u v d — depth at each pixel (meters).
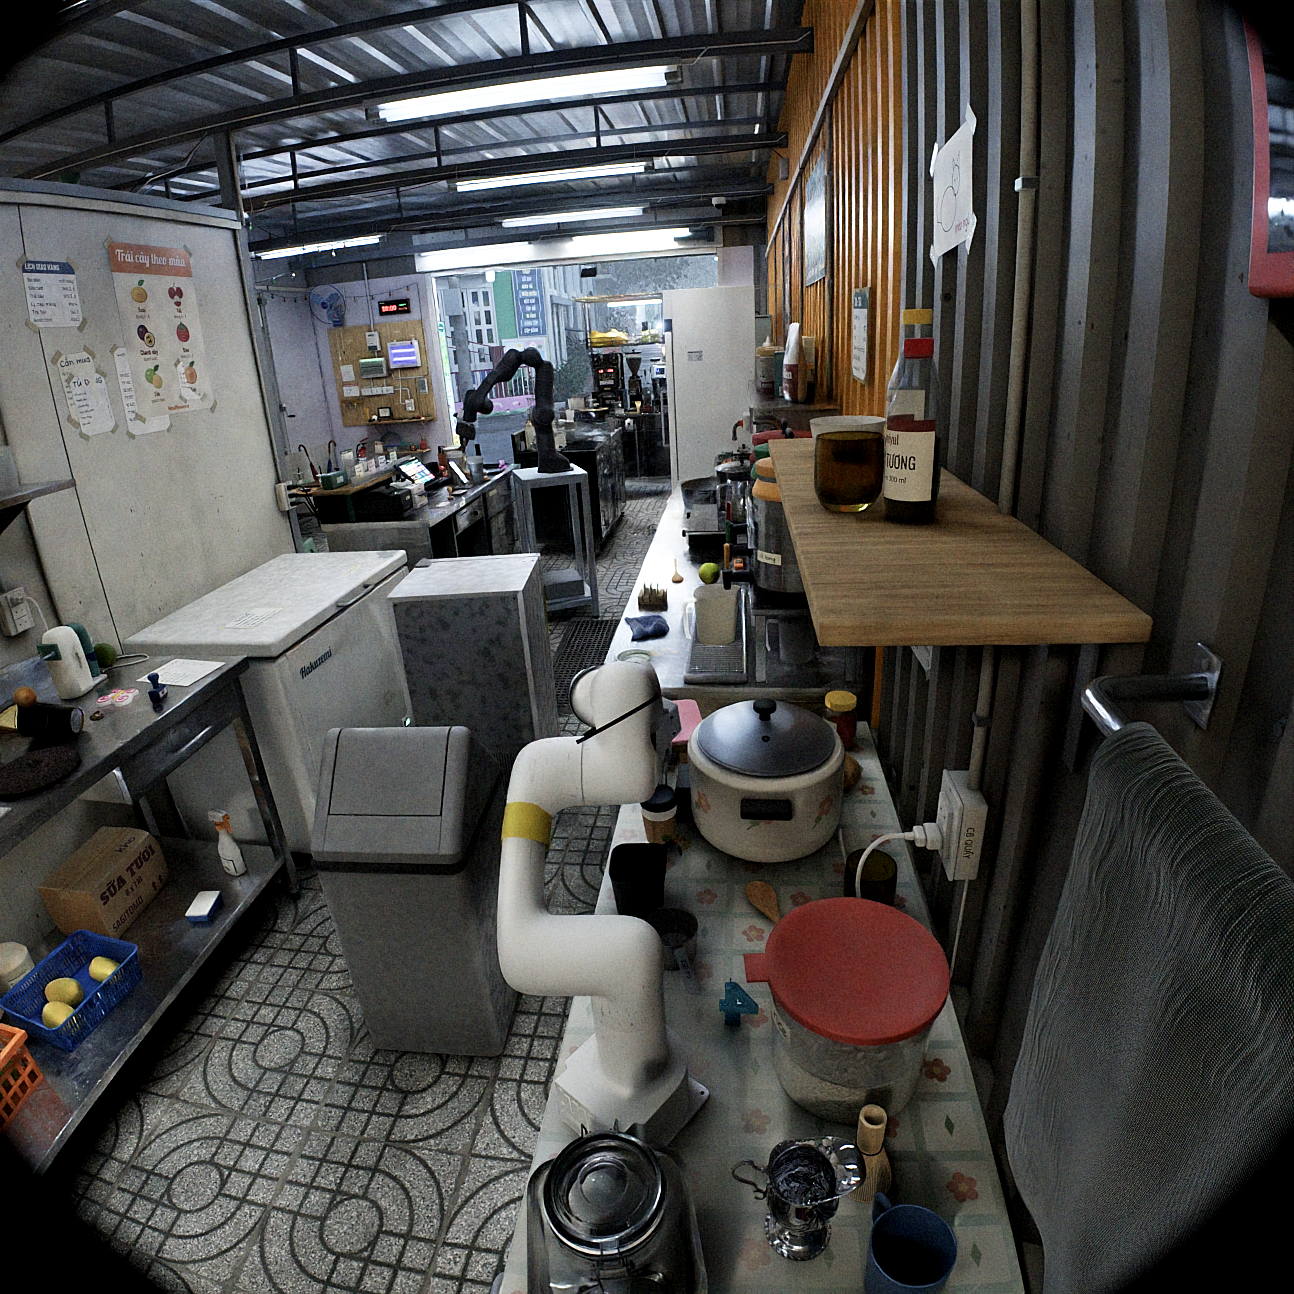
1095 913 0.390
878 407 1.590
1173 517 0.516
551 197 6.883
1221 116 0.407
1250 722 0.426
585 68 2.498
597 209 5.453
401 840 1.535
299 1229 1.334
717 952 1.049
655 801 1.231
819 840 1.191
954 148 0.929
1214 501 0.433
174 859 2.227
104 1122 1.527
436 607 2.508
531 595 2.661
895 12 1.216
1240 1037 0.256
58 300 2.019
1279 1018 0.230
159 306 2.454
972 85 0.846
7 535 1.883
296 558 3.043
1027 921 0.801
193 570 2.672
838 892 1.147
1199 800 0.318
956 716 1.030
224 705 1.970
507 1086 1.673
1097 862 0.388
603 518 5.938
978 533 0.729
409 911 1.582
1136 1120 0.316
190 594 2.654
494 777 1.799
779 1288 0.625
